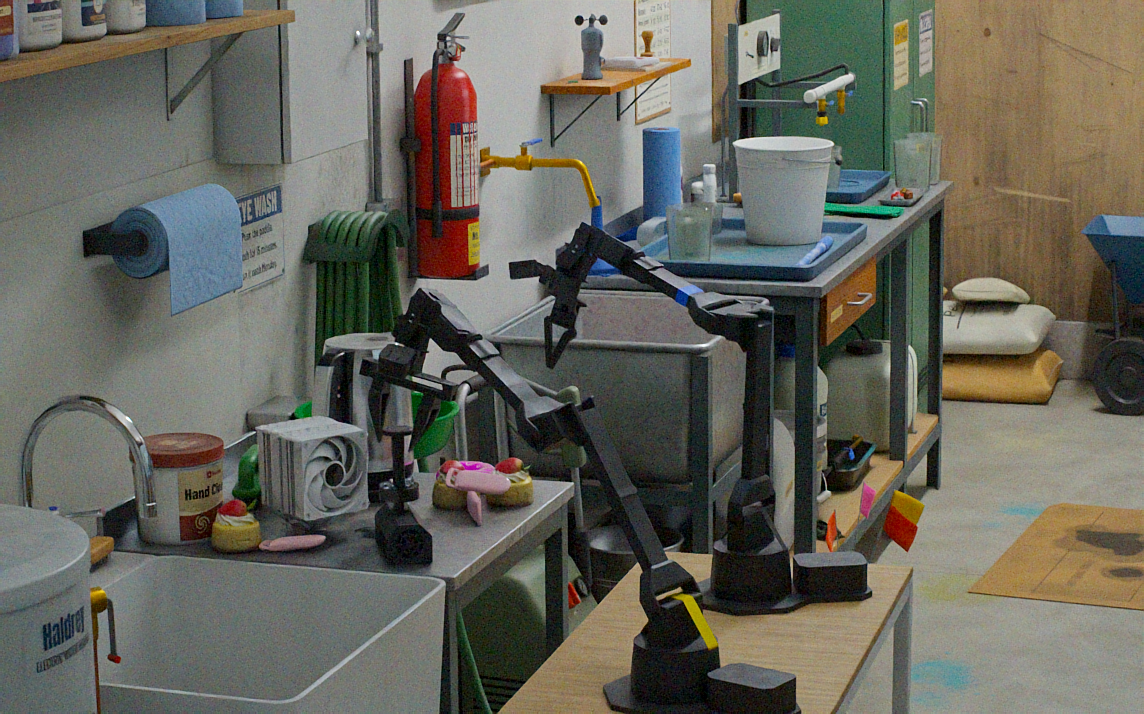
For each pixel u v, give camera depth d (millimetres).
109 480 4337
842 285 6482
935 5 9539
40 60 3663
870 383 7552
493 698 5428
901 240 7312
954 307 9374
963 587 7049
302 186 5057
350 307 5052
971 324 9251
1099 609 6816
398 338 4067
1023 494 7994
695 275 6378
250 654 4067
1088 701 6106
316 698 3476
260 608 4052
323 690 3497
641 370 5717
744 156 6768
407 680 3806
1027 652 6484
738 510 4285
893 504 6298
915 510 6303
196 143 4608
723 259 6582
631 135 7139
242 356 4829
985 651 6503
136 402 4421
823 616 4239
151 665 4065
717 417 5845
